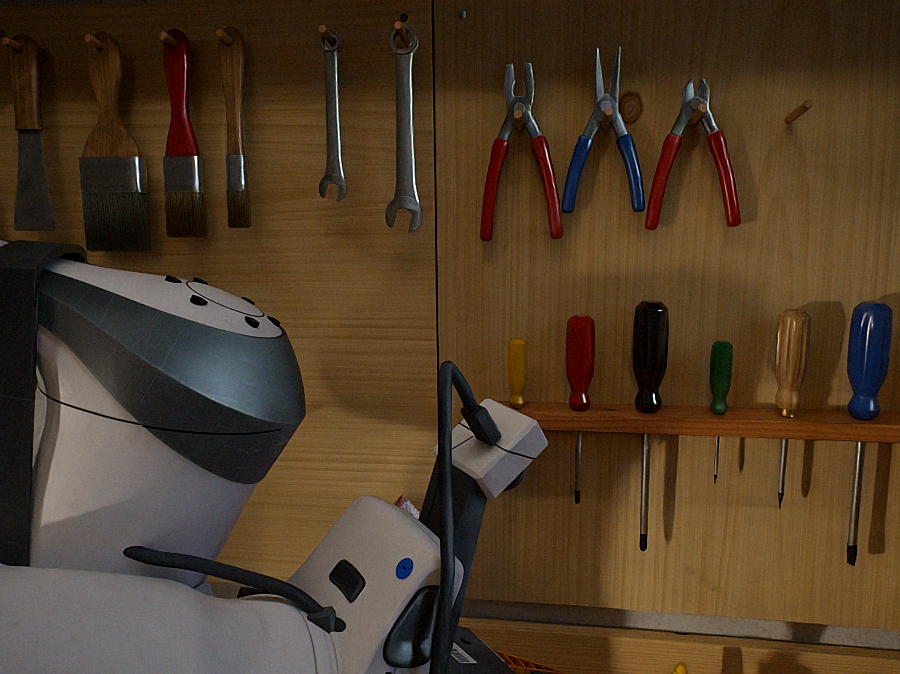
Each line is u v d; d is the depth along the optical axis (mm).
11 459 261
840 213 717
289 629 263
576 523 811
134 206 773
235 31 738
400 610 264
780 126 711
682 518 793
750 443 768
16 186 838
